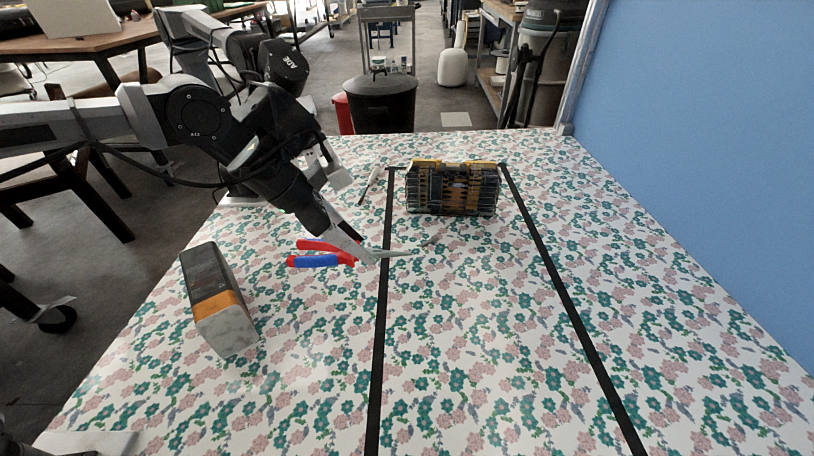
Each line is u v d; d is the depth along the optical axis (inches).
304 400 18.83
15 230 80.18
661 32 28.82
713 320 21.79
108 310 59.74
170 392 19.53
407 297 24.30
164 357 21.33
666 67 28.36
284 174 14.26
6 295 48.30
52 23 79.79
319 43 260.37
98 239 76.10
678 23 27.04
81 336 55.66
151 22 101.38
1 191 58.50
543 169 38.05
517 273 25.70
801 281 19.07
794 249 19.36
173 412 18.63
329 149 15.84
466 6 244.87
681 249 27.02
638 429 17.02
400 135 47.28
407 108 78.97
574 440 16.74
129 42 78.25
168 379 20.16
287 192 14.59
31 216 84.66
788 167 19.55
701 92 25.09
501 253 27.52
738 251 22.60
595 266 25.94
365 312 23.41
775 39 20.08
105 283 65.05
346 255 19.16
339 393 19.05
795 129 19.16
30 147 9.12
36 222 82.47
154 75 126.88
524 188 35.10
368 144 45.35
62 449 16.96
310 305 24.10
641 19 31.20
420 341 21.44
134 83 10.40
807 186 18.66
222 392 19.39
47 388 48.85
